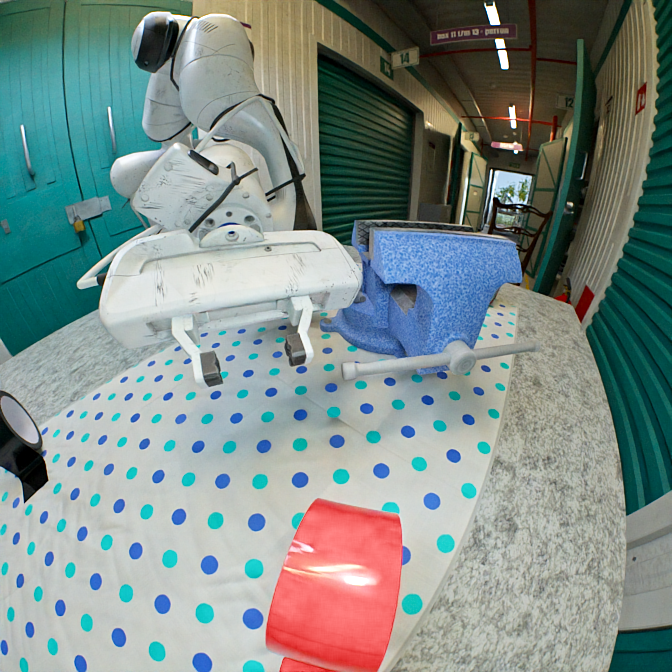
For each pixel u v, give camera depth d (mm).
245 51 166
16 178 270
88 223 574
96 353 329
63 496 123
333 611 56
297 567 69
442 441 212
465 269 168
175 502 153
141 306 115
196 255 150
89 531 108
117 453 180
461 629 81
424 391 268
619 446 400
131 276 122
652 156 335
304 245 188
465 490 168
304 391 271
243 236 161
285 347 158
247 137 245
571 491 145
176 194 137
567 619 62
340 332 362
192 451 198
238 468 189
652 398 324
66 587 60
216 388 272
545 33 671
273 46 717
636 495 252
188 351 122
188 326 128
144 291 120
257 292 148
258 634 82
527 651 55
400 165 2375
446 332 188
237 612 93
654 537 151
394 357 322
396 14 873
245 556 127
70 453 164
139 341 128
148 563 106
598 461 161
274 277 157
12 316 412
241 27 145
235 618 89
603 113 713
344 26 874
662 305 357
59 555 78
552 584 88
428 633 83
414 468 191
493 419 228
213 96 177
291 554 74
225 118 188
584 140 809
